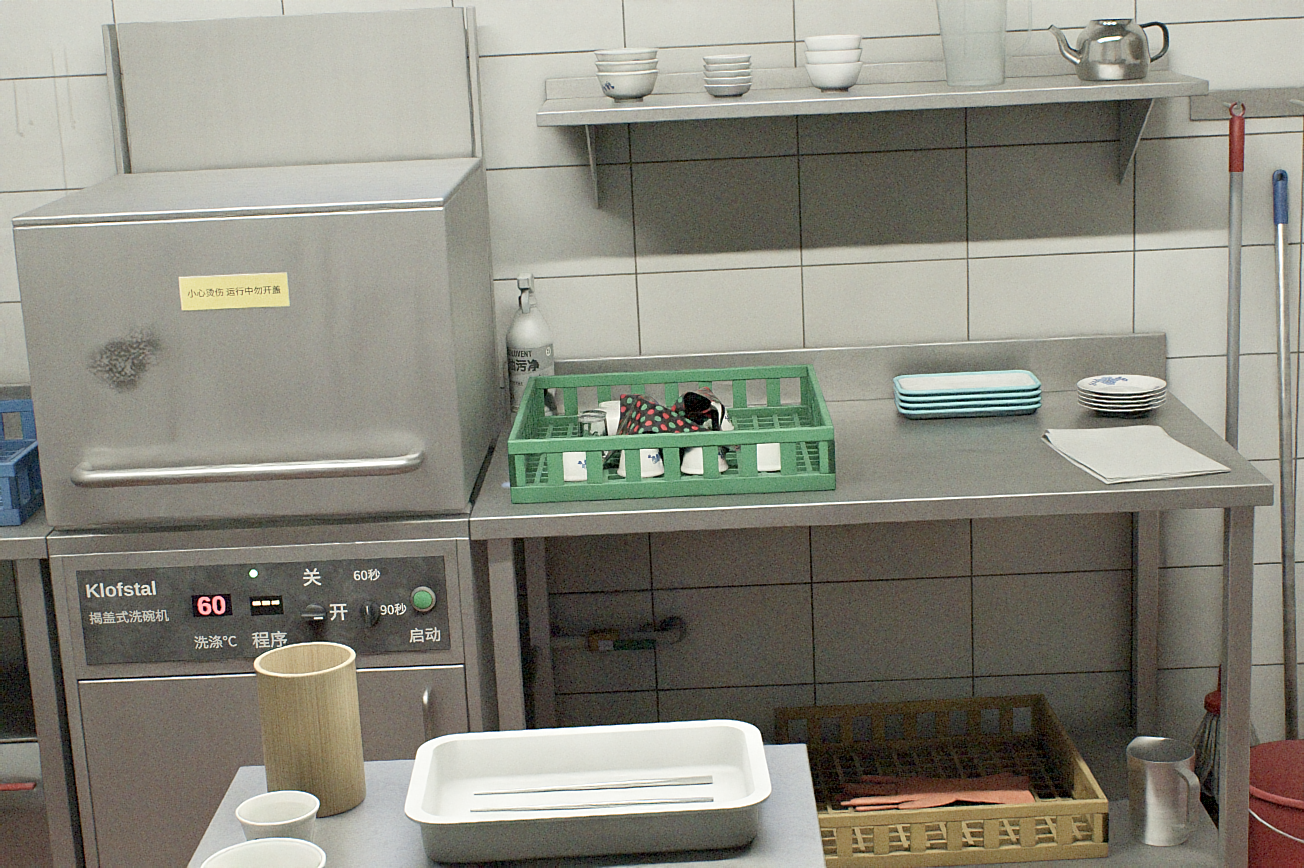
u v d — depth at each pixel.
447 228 3.048
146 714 3.208
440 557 3.140
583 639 3.872
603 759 2.113
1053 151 3.709
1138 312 3.775
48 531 3.173
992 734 3.846
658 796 2.057
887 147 3.711
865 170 3.721
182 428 3.105
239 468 3.047
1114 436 3.398
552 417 3.665
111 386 3.091
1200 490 3.109
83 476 3.052
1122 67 3.456
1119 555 3.882
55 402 3.097
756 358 3.787
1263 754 3.654
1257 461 3.838
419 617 3.163
